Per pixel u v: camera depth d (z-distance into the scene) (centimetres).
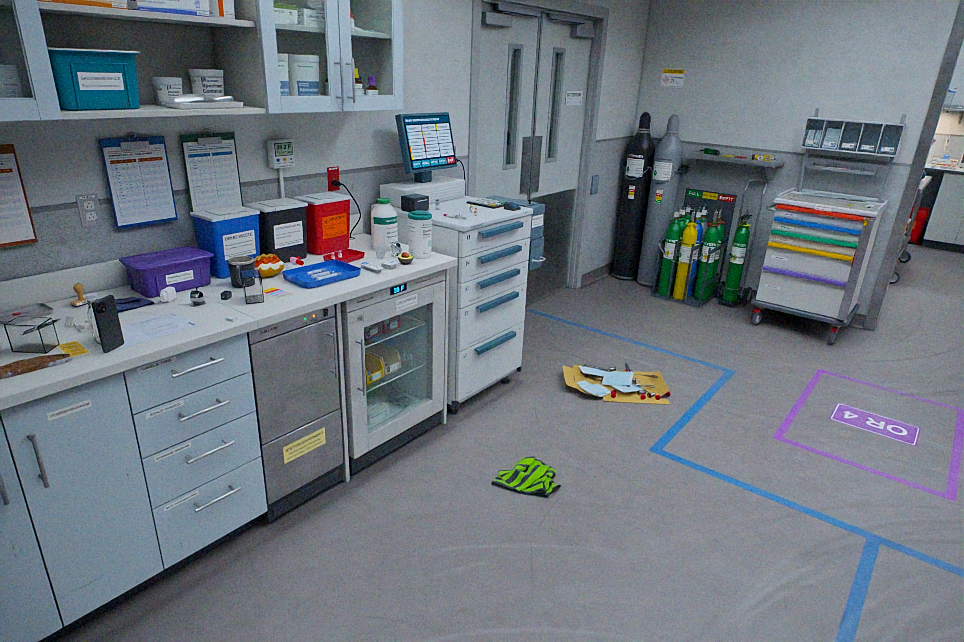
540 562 237.3
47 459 173.1
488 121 396.4
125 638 199.1
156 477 200.9
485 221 301.1
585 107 484.8
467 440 312.8
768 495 281.3
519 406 346.5
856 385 387.9
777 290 459.4
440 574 229.6
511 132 425.5
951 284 596.5
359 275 259.8
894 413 356.7
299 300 229.9
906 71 419.6
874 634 212.5
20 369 168.7
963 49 706.1
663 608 219.2
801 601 224.7
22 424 165.8
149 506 201.7
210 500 219.8
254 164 269.4
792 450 316.5
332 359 250.0
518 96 413.3
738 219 501.0
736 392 372.6
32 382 165.4
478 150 396.2
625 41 493.7
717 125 503.4
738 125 493.7
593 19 452.8
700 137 514.2
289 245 269.6
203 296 222.9
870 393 378.6
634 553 243.8
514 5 379.7
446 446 307.1
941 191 701.8
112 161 223.3
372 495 270.0
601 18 457.8
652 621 213.8
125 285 237.4
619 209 566.3
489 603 218.1
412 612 213.1
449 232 295.7
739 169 502.4
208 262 238.2
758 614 218.4
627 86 516.2
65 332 195.5
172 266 227.7
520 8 384.8
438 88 344.7
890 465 307.6
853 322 482.2
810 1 441.6
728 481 289.8
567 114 467.2
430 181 336.5
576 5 425.6
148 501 200.9
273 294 234.3
